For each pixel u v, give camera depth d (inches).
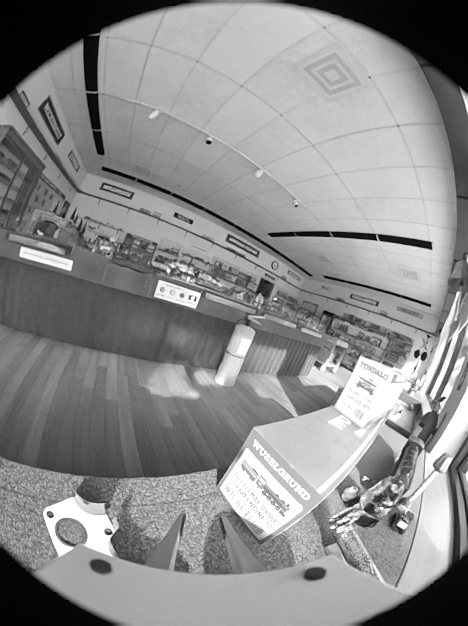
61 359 40.82
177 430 40.34
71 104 33.57
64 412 26.90
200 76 34.89
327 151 67.03
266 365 98.14
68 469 16.93
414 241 92.25
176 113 62.65
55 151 64.51
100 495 5.53
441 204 49.20
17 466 3.39
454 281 25.26
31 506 2.27
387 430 24.70
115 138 85.64
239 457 8.80
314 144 65.91
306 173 93.84
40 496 3.12
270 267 350.33
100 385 41.66
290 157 84.38
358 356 217.12
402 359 214.29
